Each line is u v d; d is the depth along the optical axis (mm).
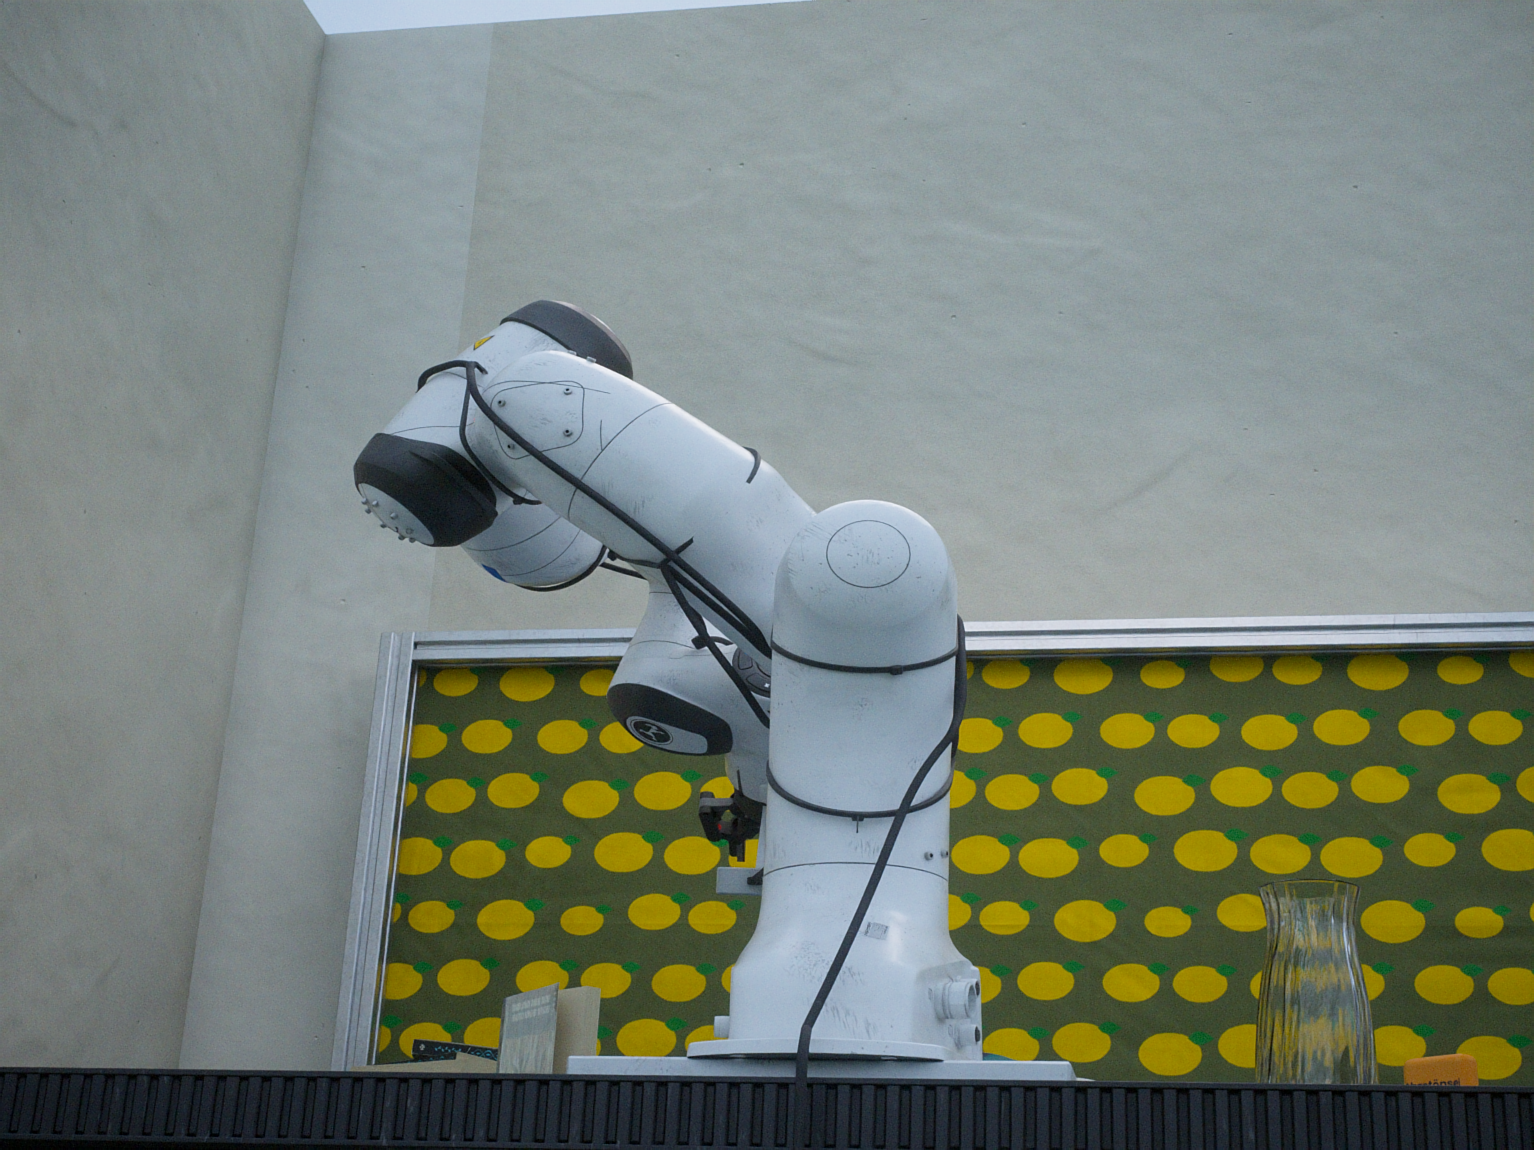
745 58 3199
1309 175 2978
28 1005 2433
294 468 3065
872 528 1431
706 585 1515
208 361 2917
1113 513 2842
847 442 2942
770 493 1553
